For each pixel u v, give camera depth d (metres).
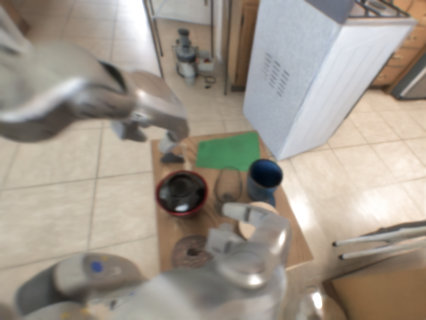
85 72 0.155
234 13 1.419
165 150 0.333
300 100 1.032
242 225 0.361
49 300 0.304
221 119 1.645
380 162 1.710
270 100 1.260
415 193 1.582
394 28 0.894
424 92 2.298
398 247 0.795
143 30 2.203
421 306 0.587
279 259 0.154
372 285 0.753
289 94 1.088
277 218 0.217
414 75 2.137
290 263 0.461
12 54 0.156
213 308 0.078
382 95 2.380
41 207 1.034
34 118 0.143
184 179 0.406
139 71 0.232
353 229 1.299
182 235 0.452
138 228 1.064
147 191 1.187
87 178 1.164
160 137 1.427
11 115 0.134
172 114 0.246
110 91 0.177
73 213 1.046
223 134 0.648
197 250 0.363
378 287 0.727
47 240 0.959
